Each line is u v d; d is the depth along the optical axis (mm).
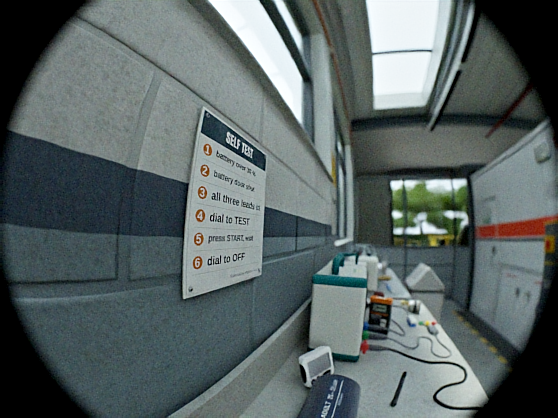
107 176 129
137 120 152
